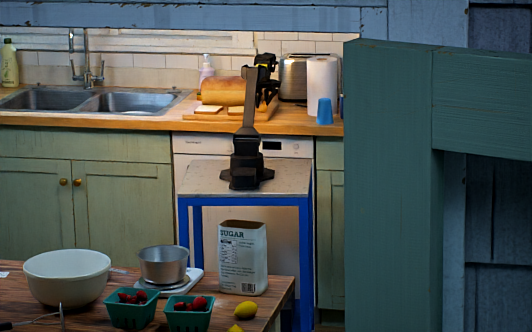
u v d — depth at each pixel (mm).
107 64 6629
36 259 4432
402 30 1646
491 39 1650
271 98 5985
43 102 6598
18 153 6209
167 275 4415
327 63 5931
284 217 6016
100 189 6176
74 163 6162
